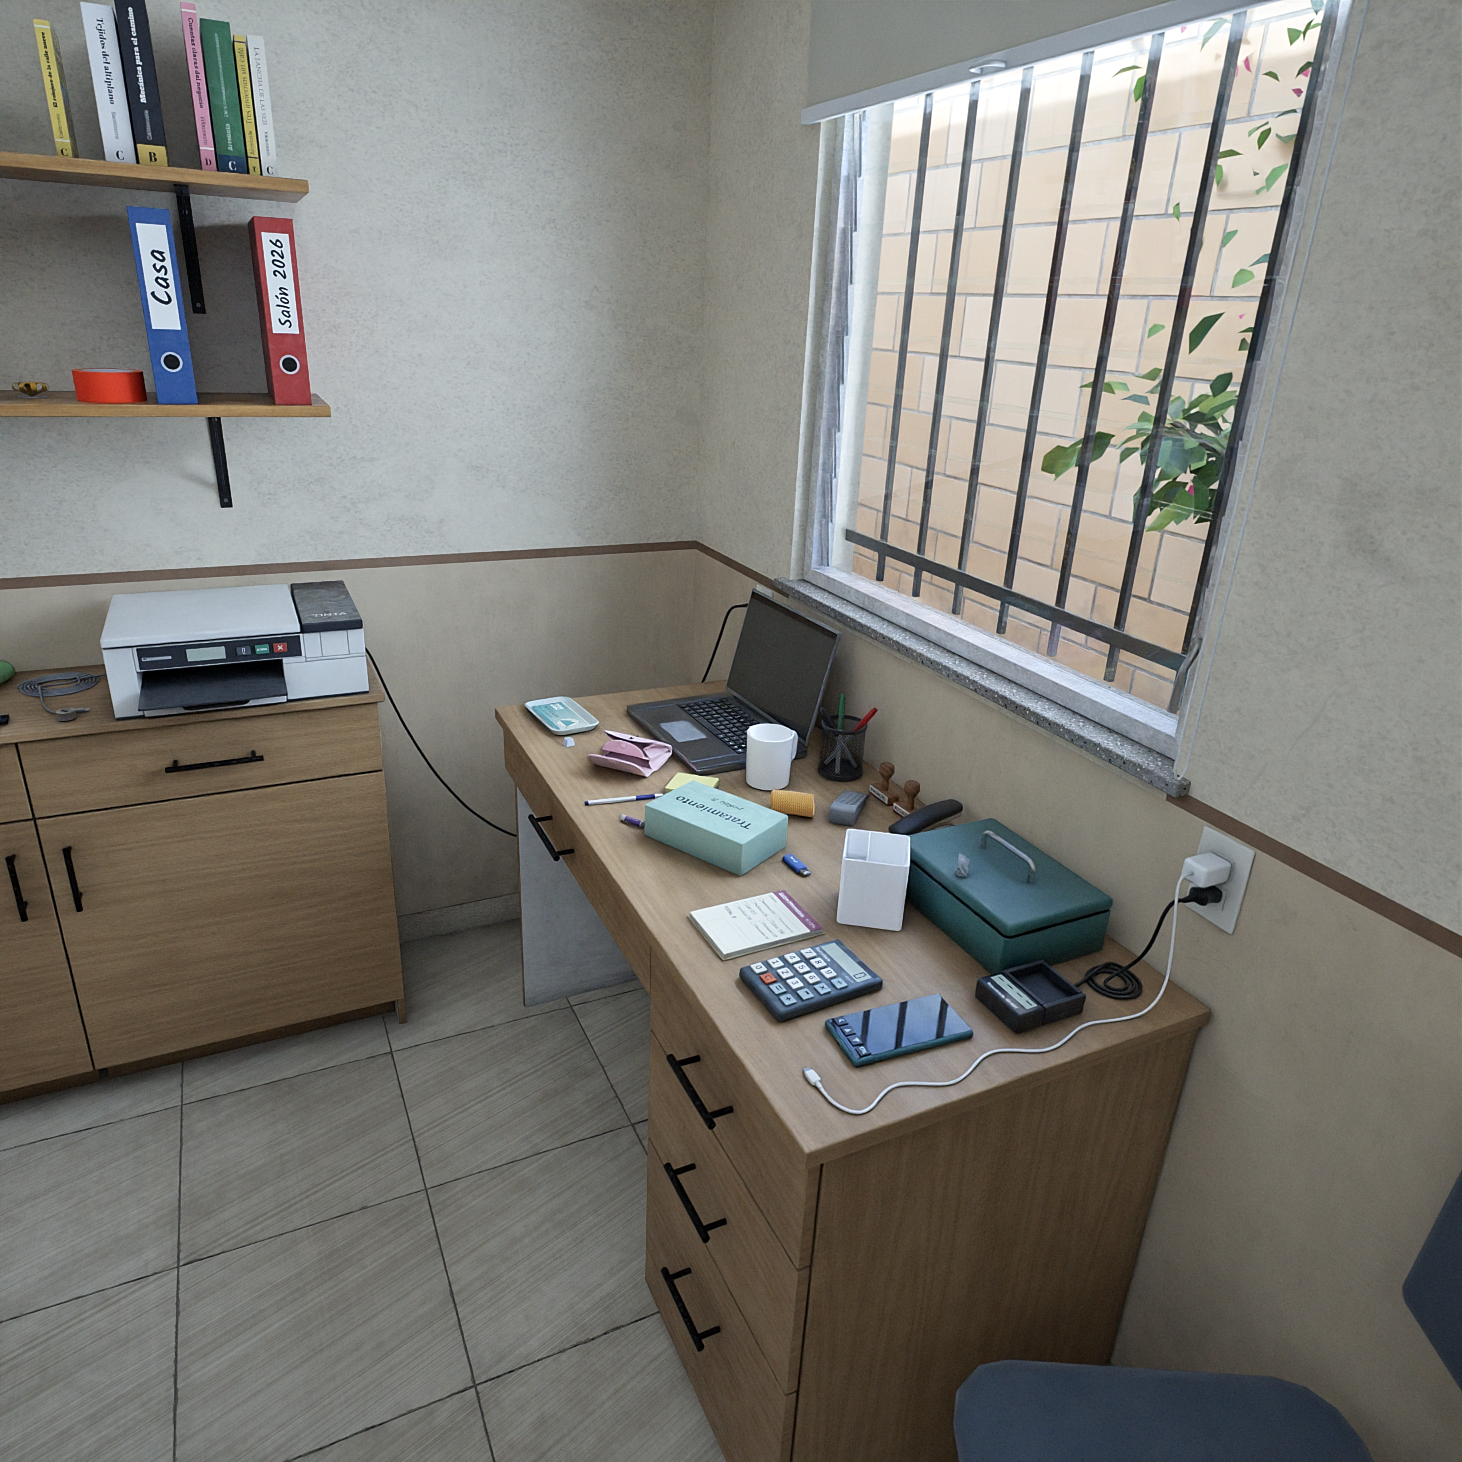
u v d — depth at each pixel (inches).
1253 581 44.80
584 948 92.30
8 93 65.44
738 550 90.39
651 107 82.72
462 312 81.98
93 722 68.78
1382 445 39.08
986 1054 45.18
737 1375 51.14
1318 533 41.83
